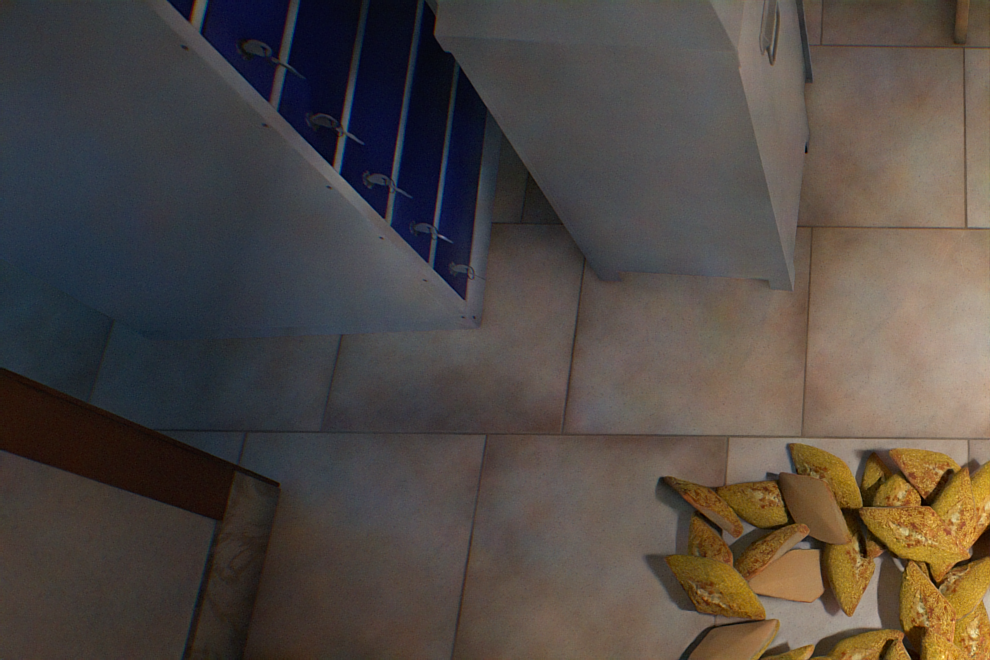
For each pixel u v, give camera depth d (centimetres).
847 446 114.4
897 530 101.4
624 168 96.4
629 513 111.6
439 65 111.0
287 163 85.0
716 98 84.8
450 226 112.2
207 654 100.5
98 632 87.9
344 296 109.4
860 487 111.4
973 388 116.9
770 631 103.3
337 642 106.6
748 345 118.5
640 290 120.8
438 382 116.6
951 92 130.9
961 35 131.5
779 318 119.7
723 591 101.5
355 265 102.7
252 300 109.3
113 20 68.0
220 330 116.1
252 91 77.5
